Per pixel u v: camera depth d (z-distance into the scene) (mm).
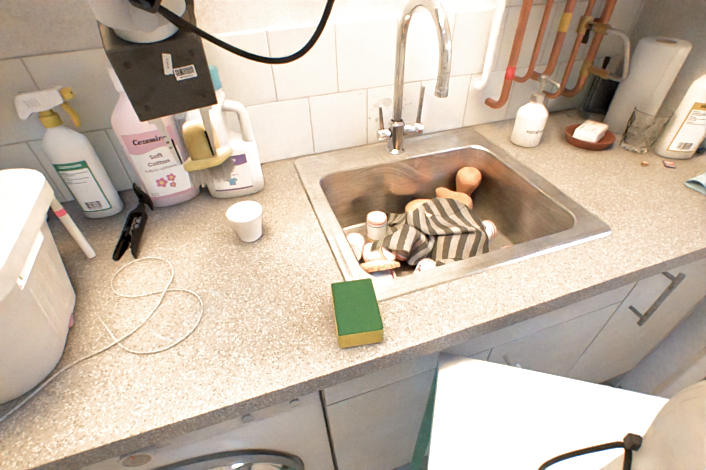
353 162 899
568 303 597
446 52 614
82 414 445
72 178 687
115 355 508
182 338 523
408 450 975
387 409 735
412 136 1005
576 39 902
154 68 322
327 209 753
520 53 949
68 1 606
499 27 840
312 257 650
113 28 301
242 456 657
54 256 527
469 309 554
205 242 689
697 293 940
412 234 814
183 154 739
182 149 734
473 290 582
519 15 817
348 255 648
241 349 512
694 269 814
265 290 594
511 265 622
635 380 1298
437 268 618
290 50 765
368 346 510
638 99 920
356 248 829
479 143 960
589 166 864
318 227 713
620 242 658
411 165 928
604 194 775
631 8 969
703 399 241
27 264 578
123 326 546
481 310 552
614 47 1035
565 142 961
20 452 413
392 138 902
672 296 886
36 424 437
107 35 305
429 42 851
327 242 678
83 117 716
